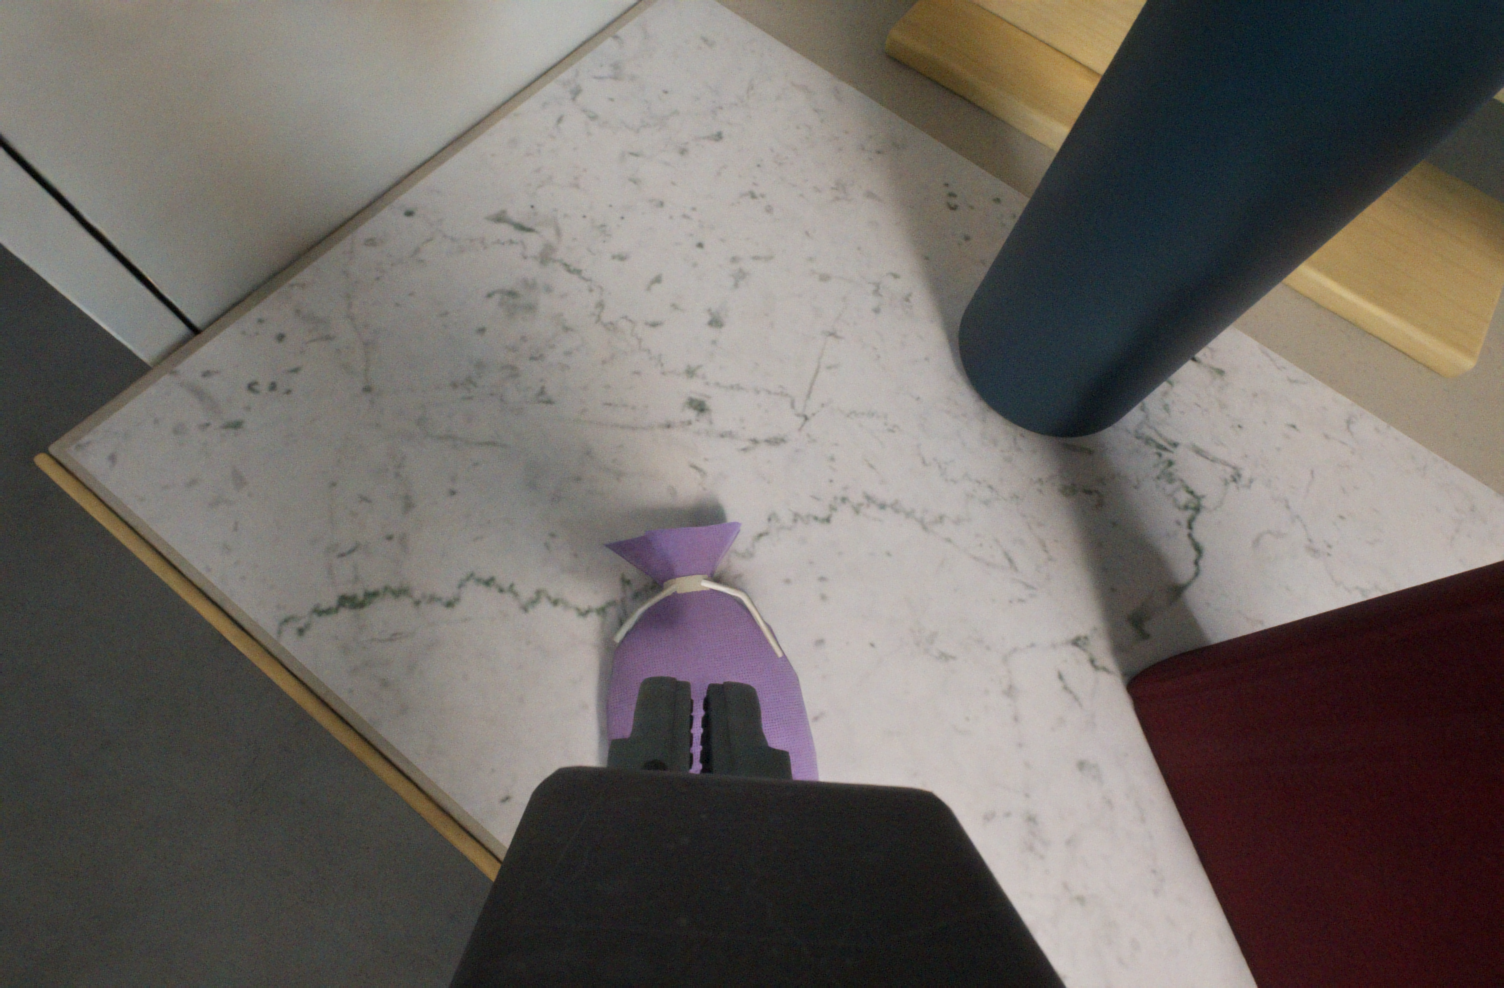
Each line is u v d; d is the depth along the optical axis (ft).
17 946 3.027
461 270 0.907
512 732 0.722
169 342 0.838
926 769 0.745
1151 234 0.602
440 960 3.145
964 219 1.011
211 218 0.785
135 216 0.722
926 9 1.105
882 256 0.975
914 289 0.961
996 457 0.882
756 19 1.120
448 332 0.874
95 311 0.752
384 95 0.863
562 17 1.012
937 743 0.756
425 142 0.952
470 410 0.841
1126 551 0.853
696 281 0.933
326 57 0.781
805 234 0.976
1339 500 0.905
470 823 0.692
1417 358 0.991
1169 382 0.945
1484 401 0.985
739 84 1.063
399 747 0.707
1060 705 0.782
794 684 0.714
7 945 3.025
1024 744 0.763
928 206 1.014
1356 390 0.972
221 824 3.250
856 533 0.830
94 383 3.928
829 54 1.107
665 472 0.835
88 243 0.709
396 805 3.341
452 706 0.725
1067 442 0.899
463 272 0.906
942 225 1.004
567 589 0.777
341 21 0.771
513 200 0.952
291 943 3.117
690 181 0.991
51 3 0.579
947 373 0.919
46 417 3.837
